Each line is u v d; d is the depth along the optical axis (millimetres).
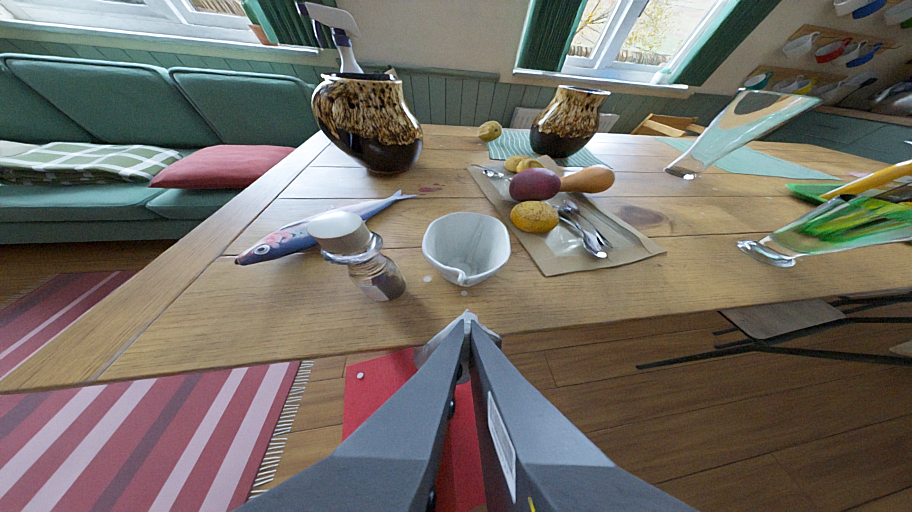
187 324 171
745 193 474
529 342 822
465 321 87
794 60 1214
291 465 537
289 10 780
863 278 285
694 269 271
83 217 716
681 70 1120
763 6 929
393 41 946
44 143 926
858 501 572
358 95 275
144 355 153
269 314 183
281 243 207
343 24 386
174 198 736
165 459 524
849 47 1153
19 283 830
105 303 178
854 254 326
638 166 551
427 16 889
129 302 181
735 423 680
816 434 676
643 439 632
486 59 1044
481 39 975
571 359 787
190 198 745
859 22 1085
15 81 774
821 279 276
